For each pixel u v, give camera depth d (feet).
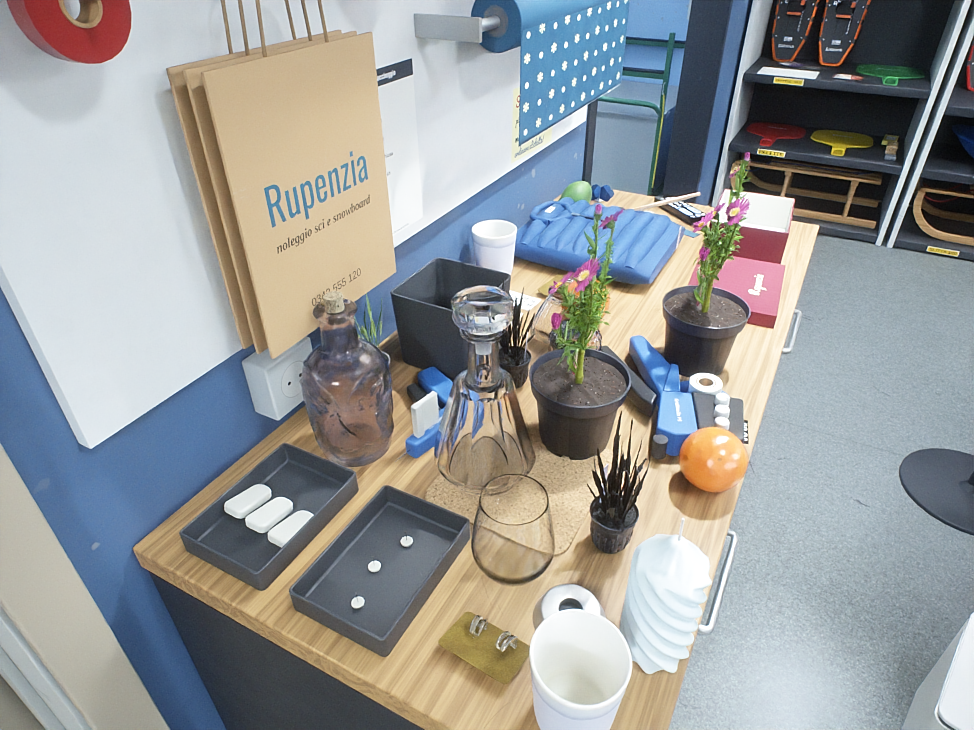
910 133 11.170
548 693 1.657
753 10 10.461
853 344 8.851
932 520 6.334
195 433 2.577
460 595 2.268
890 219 12.060
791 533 6.210
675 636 1.922
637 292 4.022
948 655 4.352
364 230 2.673
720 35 9.411
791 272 4.231
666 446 2.758
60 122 1.765
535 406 3.117
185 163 2.138
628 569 2.354
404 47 2.977
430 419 2.841
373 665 2.061
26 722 2.660
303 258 2.395
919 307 9.649
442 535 2.471
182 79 1.933
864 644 5.280
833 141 11.688
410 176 3.294
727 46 9.931
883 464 6.965
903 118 11.721
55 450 2.077
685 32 12.687
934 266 10.728
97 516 2.281
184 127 1.983
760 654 5.213
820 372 8.328
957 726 3.740
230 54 2.055
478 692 1.989
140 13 1.876
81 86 1.788
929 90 9.941
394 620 2.179
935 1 10.700
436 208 3.601
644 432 2.961
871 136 11.994
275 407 2.748
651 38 12.866
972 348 8.761
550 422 2.709
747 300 3.773
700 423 2.789
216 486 2.696
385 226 2.796
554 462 2.785
